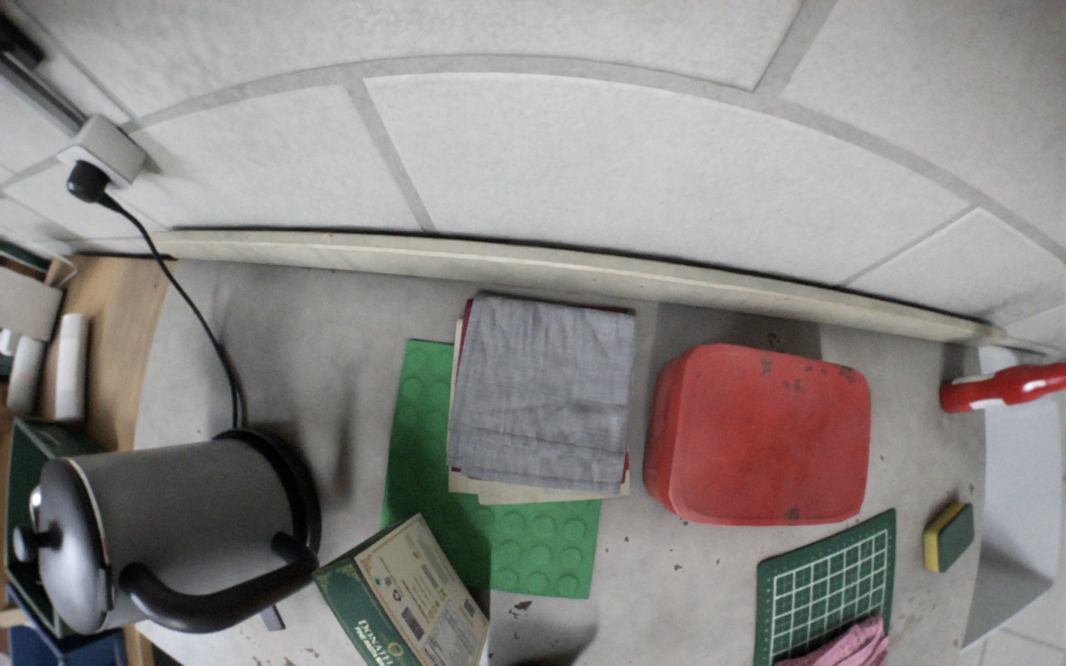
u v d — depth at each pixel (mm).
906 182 162
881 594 250
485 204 280
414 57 150
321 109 181
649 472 287
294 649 240
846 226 226
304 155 225
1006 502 420
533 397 313
